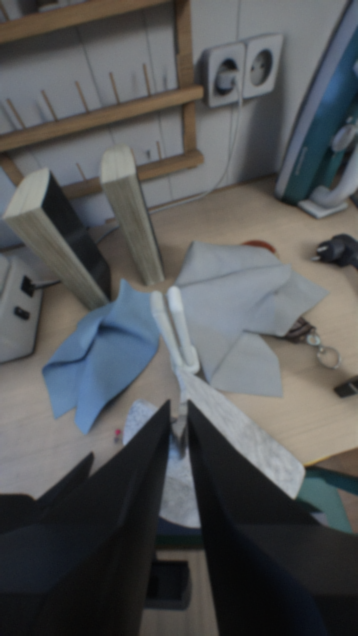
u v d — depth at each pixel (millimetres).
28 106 332
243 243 382
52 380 287
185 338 170
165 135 407
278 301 272
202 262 326
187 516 197
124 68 325
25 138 324
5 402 281
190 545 235
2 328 269
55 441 245
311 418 222
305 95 326
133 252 298
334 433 212
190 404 86
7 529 79
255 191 481
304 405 230
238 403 240
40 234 225
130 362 284
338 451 204
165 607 115
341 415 220
